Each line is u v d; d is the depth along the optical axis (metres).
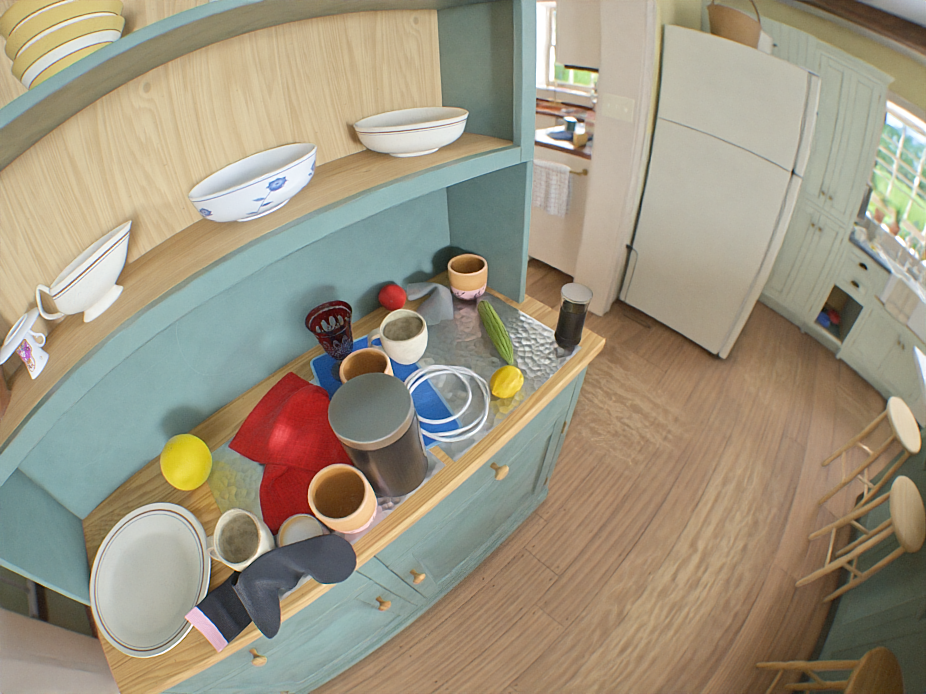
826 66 0.818
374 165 0.521
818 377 1.709
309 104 0.480
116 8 0.098
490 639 1.007
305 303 0.699
